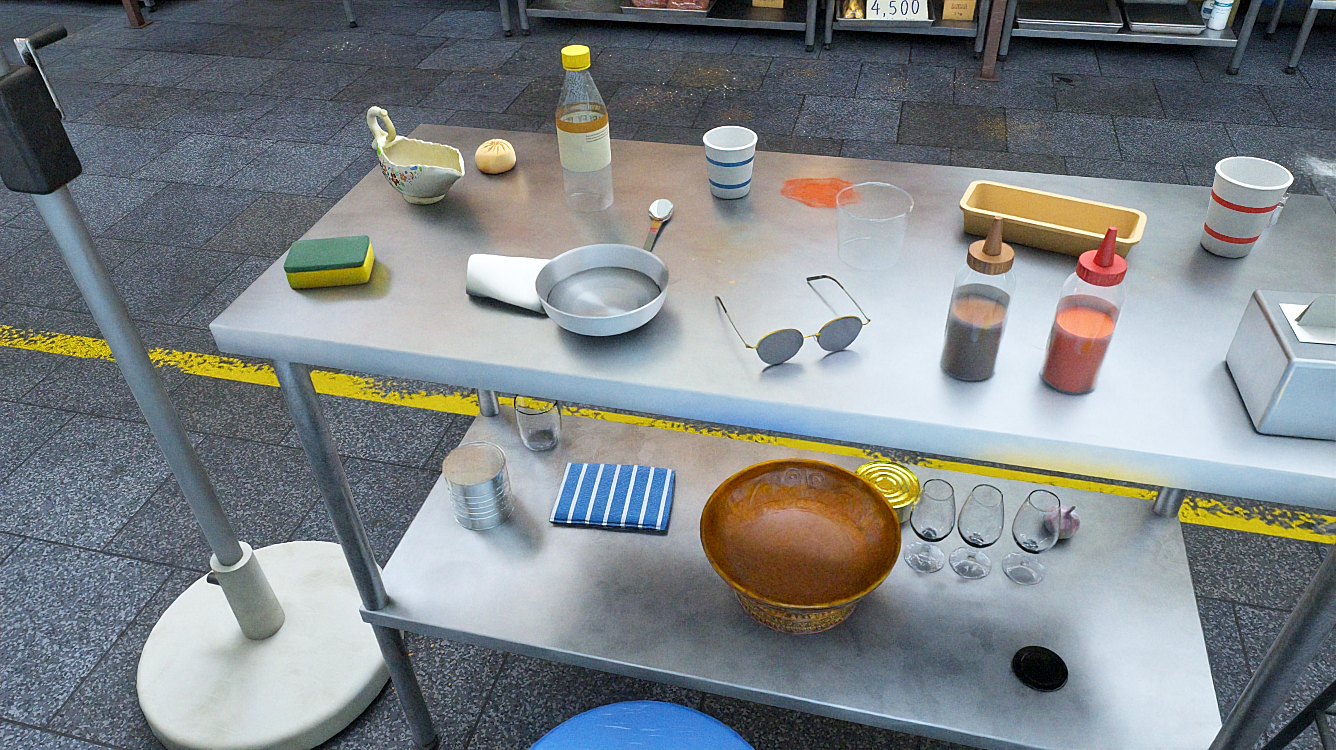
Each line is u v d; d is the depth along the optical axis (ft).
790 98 12.946
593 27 15.400
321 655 5.889
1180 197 4.104
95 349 8.959
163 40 15.605
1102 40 14.217
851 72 13.583
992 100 12.675
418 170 4.074
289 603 6.153
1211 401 3.077
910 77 13.371
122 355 4.588
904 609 4.702
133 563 6.903
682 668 4.484
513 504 5.313
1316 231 3.855
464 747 5.696
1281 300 2.994
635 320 3.333
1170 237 3.856
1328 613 3.254
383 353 3.462
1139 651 4.473
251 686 5.726
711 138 4.202
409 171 4.096
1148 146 11.486
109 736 5.831
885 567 4.447
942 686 4.364
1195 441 2.936
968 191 3.940
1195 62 13.447
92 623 6.499
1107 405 3.078
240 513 7.255
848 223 4.028
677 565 4.965
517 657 6.174
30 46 3.890
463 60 14.455
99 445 7.913
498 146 4.449
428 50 14.837
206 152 12.238
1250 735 3.742
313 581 6.328
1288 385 2.813
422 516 5.296
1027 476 7.272
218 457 7.751
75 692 6.081
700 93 13.181
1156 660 4.432
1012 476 7.277
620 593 4.837
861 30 13.971
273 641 5.926
